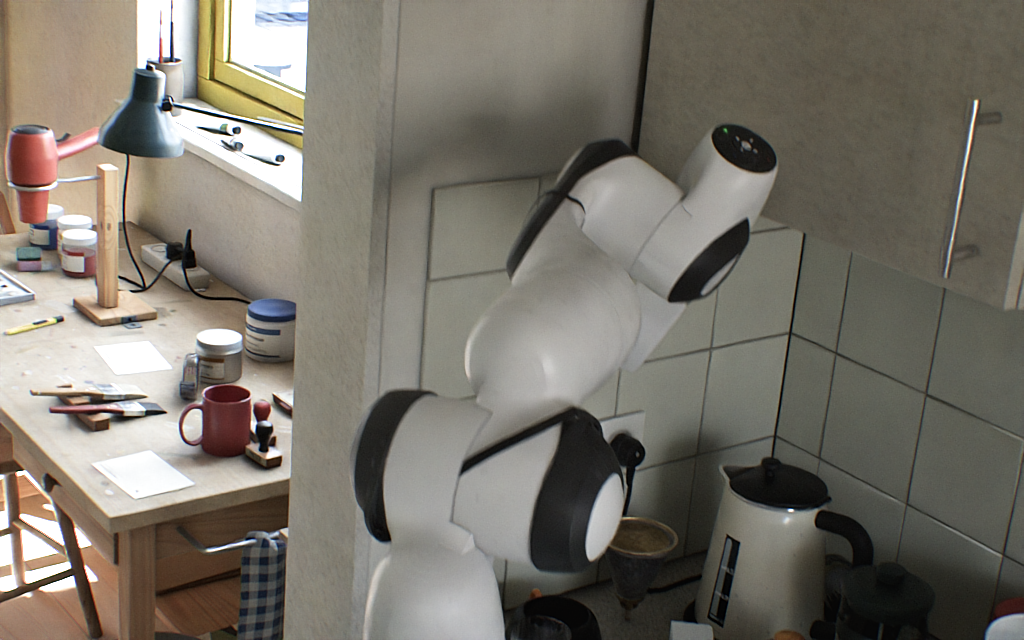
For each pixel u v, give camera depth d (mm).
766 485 1913
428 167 1749
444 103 1735
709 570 1958
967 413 1966
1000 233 1505
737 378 2149
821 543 1923
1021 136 1472
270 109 3601
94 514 2522
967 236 1535
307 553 1951
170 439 2752
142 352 3105
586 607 1929
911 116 1569
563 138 1849
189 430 2792
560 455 1212
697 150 1570
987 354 1926
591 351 1275
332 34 1737
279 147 3505
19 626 3572
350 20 1704
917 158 1570
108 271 3239
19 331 3148
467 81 1744
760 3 1708
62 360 3038
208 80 3826
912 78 1562
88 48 3987
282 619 2659
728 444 2180
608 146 1550
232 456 2706
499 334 1251
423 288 1798
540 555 1212
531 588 2042
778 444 2231
